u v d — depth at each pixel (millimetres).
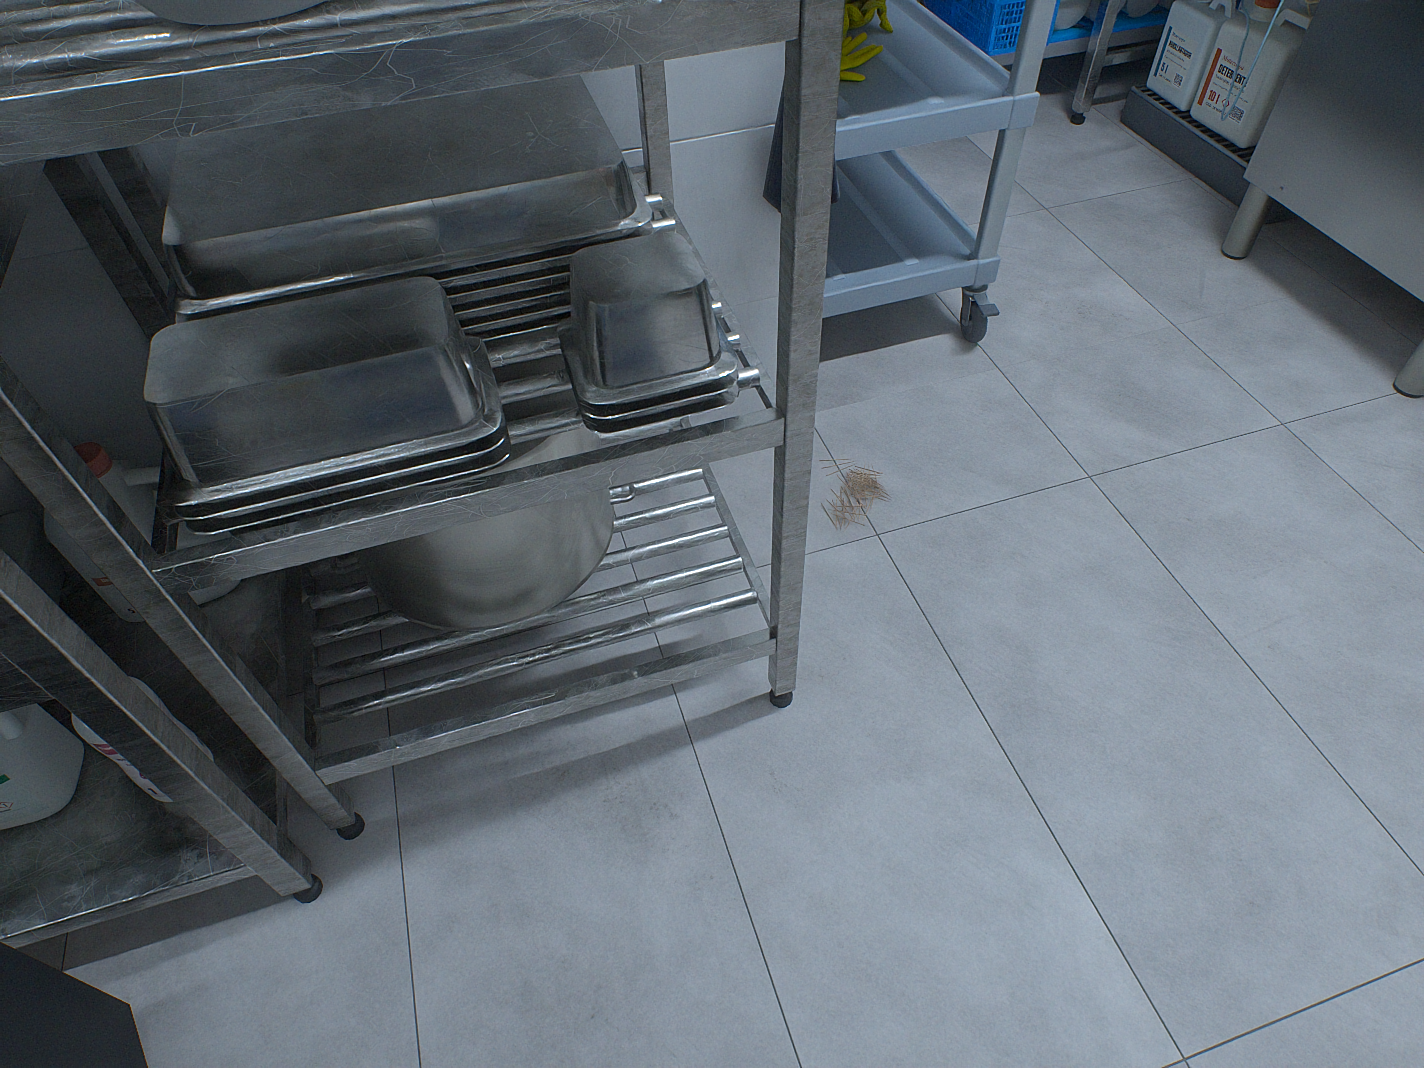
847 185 2139
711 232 1500
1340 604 1535
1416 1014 1126
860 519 1690
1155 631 1509
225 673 975
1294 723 1391
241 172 993
